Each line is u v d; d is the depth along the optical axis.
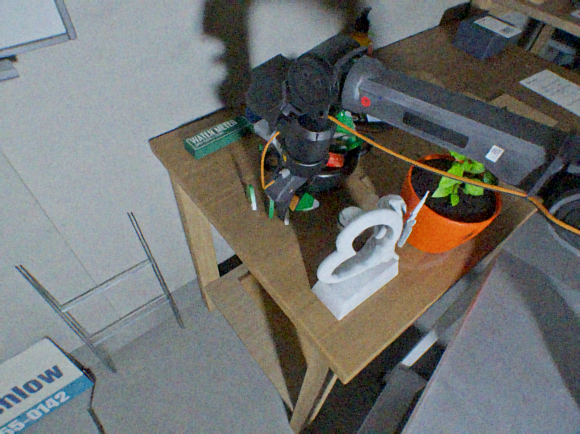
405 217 0.612
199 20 0.706
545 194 0.319
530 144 0.297
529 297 0.583
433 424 0.463
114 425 1.140
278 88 0.431
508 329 0.547
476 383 0.497
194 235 1.014
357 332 0.555
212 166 0.759
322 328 0.556
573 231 0.286
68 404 1.169
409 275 0.621
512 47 1.157
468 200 0.581
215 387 1.224
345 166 0.657
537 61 1.109
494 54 1.122
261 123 0.531
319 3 0.863
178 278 1.236
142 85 0.718
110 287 1.045
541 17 1.101
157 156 0.793
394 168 0.779
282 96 0.420
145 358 1.270
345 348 0.539
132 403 1.181
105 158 0.770
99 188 0.808
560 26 1.075
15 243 0.764
